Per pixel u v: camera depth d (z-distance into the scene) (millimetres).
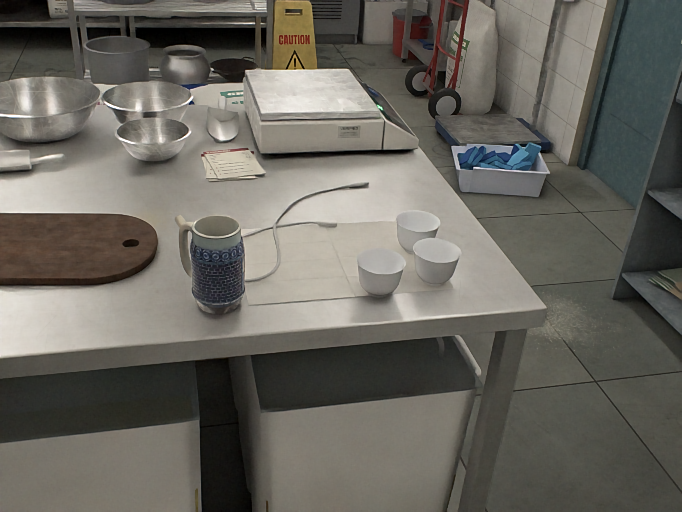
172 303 1110
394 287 1136
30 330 1034
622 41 3414
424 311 1131
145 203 1381
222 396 2173
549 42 3792
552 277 2862
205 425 2067
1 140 1591
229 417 2100
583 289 2800
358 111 1585
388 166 1595
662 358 2459
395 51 5408
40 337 1022
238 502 1845
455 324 1134
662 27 3130
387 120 1611
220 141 1646
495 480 1957
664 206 2439
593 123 3655
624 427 2161
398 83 4850
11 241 1208
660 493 1952
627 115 3414
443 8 4333
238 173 1505
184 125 1587
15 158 1482
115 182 1449
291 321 1088
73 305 1090
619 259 3015
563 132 3842
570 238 3145
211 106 1849
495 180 3433
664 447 2100
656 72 3187
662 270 2657
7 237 1218
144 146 1486
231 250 1037
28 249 1190
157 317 1077
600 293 2783
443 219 1397
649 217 2584
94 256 1183
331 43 5596
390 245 1297
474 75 4210
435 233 1250
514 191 3465
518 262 2945
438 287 1189
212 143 1646
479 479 1371
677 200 2453
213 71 3973
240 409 1782
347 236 1316
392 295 1164
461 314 1130
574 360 2421
